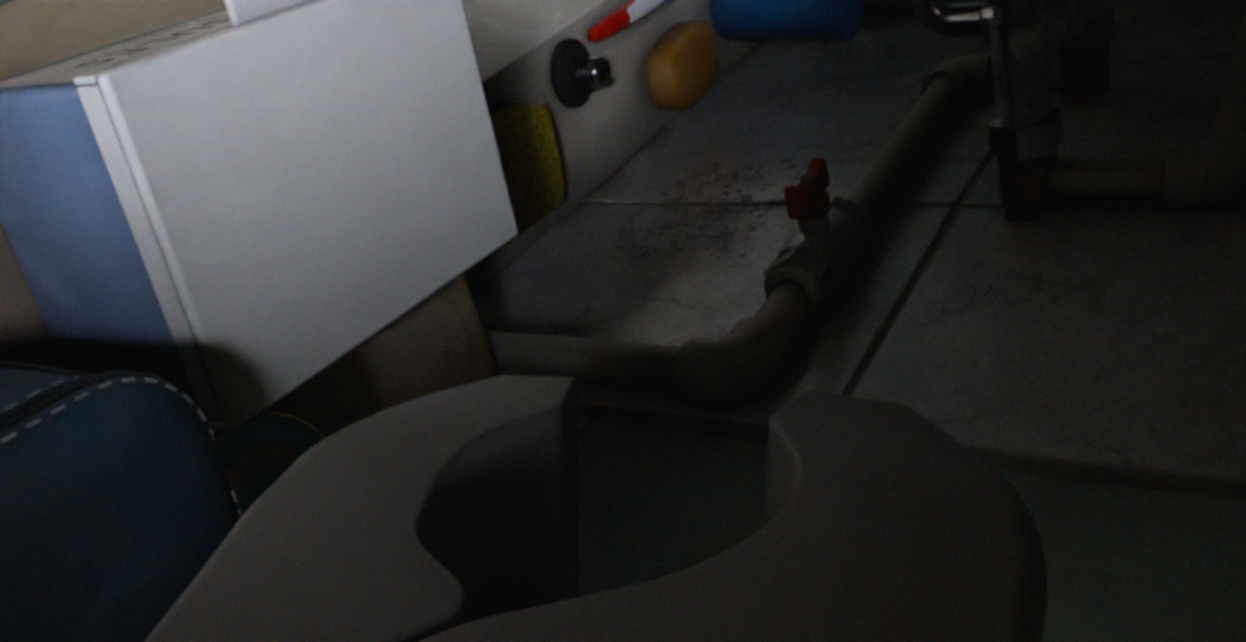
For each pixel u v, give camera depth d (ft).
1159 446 1.370
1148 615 1.194
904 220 2.032
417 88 1.234
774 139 2.506
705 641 0.295
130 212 0.985
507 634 0.297
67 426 0.789
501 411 0.468
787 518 0.358
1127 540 1.291
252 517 0.354
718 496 1.529
